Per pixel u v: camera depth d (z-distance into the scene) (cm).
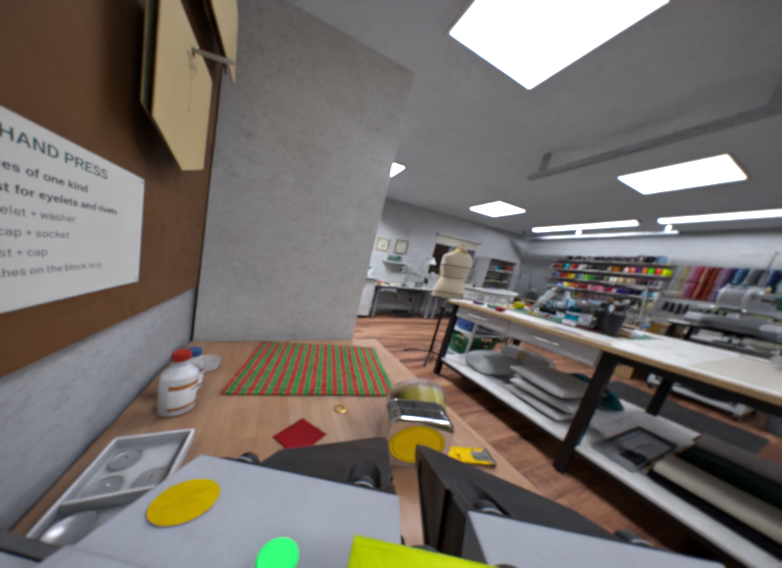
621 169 206.9
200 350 37.0
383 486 5.0
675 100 129.2
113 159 21.7
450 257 221.7
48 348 18.3
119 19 19.8
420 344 287.9
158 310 39.2
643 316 377.7
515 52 114.1
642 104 134.9
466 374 179.5
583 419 112.3
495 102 149.3
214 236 54.1
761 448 165.7
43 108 15.1
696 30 95.2
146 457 25.2
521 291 568.6
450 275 225.0
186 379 31.2
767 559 73.5
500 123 168.7
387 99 60.9
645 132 157.1
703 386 84.3
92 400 26.7
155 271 32.8
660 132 155.2
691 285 336.7
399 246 429.1
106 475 22.8
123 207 23.8
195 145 31.6
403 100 62.5
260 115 51.6
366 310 373.3
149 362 39.1
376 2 101.5
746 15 88.2
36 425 20.1
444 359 203.3
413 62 128.6
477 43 112.3
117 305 25.8
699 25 93.4
